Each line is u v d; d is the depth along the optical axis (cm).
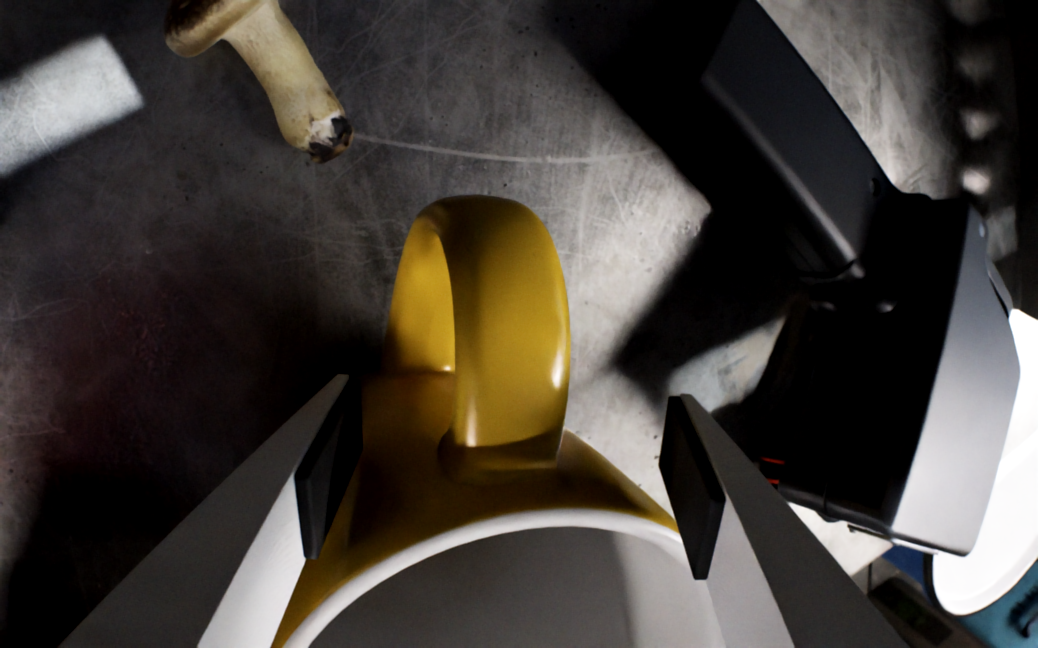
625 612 15.4
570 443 12.8
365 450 12.2
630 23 19.1
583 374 21.9
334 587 9.1
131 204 16.0
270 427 19.0
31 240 15.2
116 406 17.3
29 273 15.4
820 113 18.8
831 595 6.6
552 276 10.1
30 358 16.0
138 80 15.2
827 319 23.2
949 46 23.6
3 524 16.7
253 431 18.9
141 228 16.3
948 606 64.8
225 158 16.6
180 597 6.0
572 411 22.1
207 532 7.1
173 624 5.6
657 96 18.1
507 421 10.0
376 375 17.1
